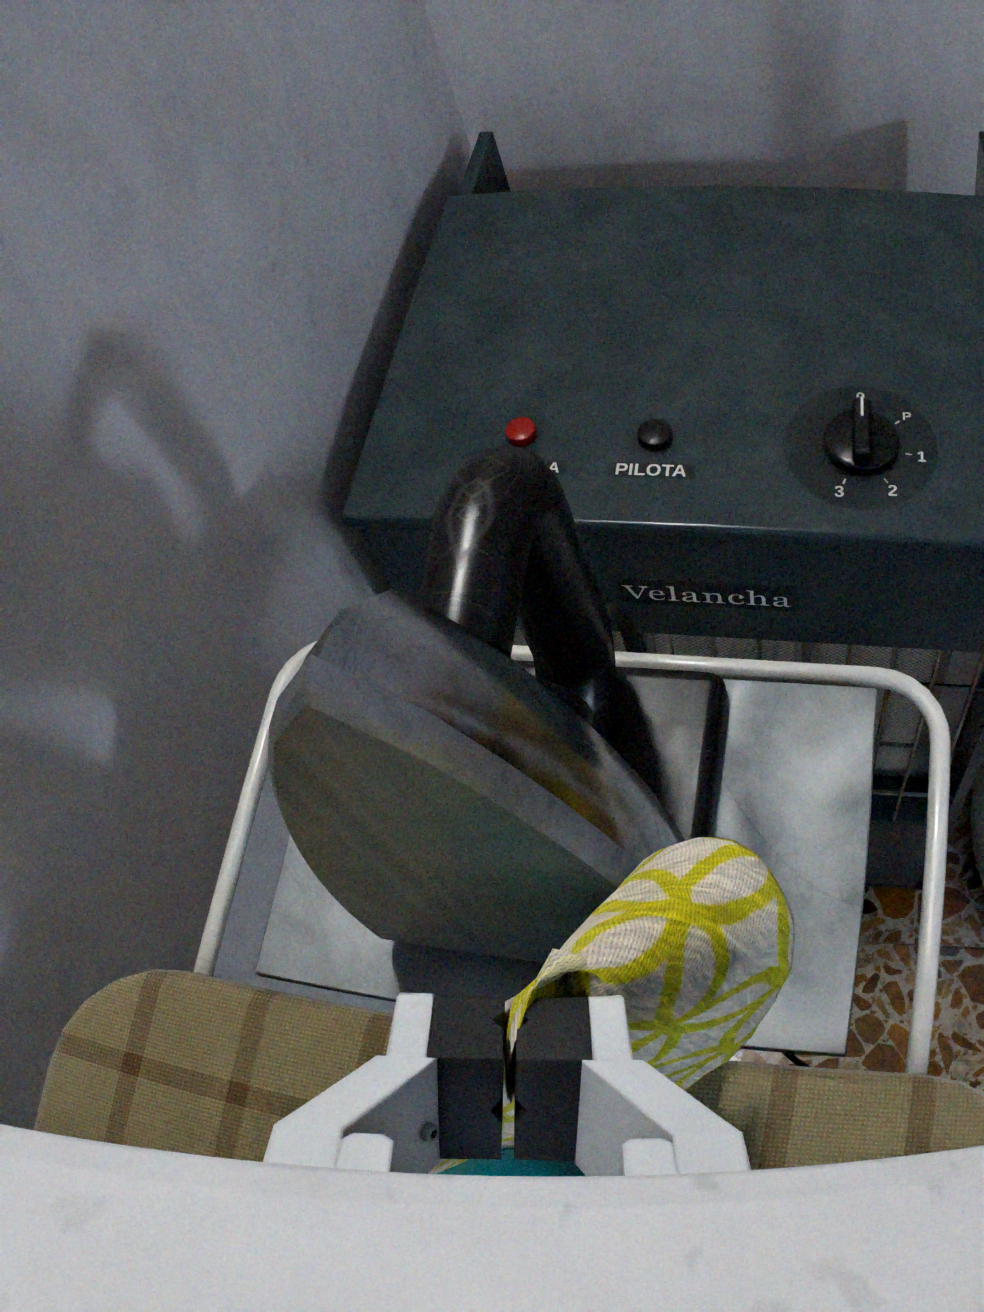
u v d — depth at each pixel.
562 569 0.311
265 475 0.629
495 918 0.303
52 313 0.432
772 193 0.718
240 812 0.423
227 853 0.416
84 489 0.468
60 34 0.402
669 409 0.642
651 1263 0.084
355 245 0.719
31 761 0.442
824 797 0.368
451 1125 0.132
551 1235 0.088
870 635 0.665
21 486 0.426
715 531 0.597
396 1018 0.137
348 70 0.679
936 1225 0.085
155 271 0.503
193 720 0.569
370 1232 0.088
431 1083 0.129
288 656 0.671
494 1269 0.084
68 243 0.436
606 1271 0.083
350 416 0.735
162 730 0.541
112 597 0.495
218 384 0.571
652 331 0.676
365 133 0.716
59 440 0.448
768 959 0.169
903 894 1.164
